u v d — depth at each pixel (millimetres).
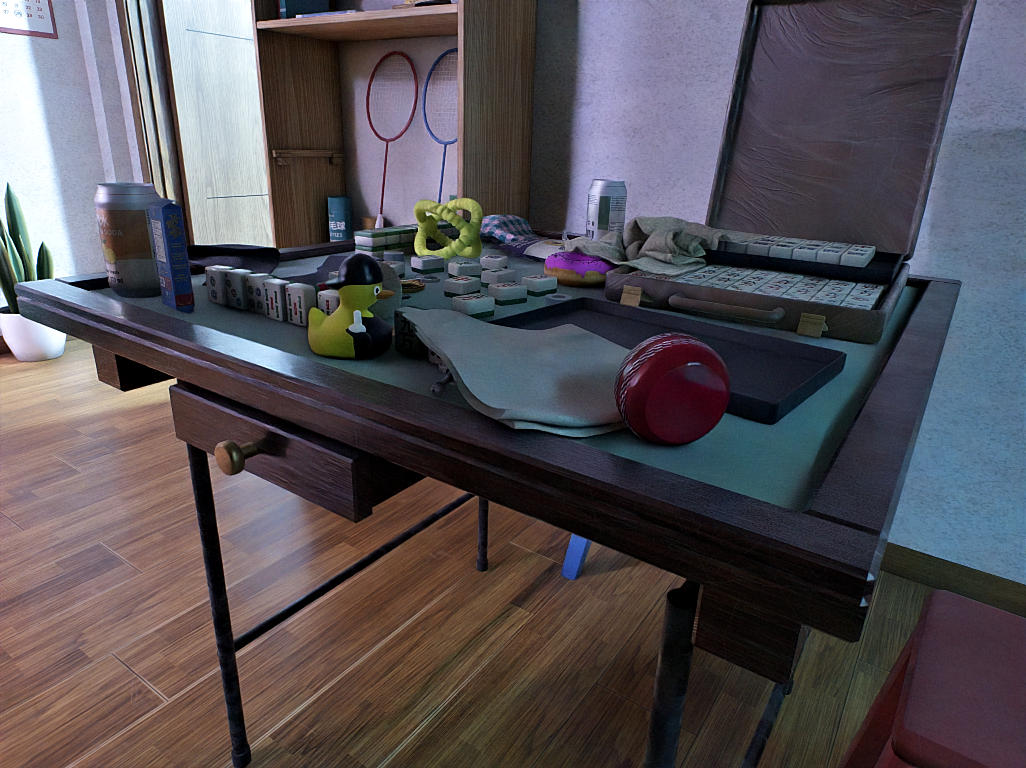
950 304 820
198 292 790
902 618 1439
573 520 380
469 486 421
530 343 571
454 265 902
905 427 451
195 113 2973
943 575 1520
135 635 1310
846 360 629
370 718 1145
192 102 2951
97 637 1301
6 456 1980
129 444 2081
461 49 1509
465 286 799
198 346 564
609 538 369
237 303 721
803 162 1046
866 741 895
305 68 2020
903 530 1550
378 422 454
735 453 431
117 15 2731
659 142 1628
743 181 1094
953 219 1336
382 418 451
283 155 2000
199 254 934
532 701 1192
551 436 417
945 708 623
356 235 1022
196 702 1164
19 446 2043
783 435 461
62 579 1461
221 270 724
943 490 1479
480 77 1575
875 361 629
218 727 1117
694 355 404
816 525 330
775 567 320
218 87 3034
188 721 1126
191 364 574
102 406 2350
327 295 637
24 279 2664
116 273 737
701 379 407
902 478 385
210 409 557
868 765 909
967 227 1327
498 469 405
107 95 2857
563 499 380
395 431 450
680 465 413
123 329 627
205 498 884
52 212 2864
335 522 1710
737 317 709
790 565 313
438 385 502
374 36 1927
